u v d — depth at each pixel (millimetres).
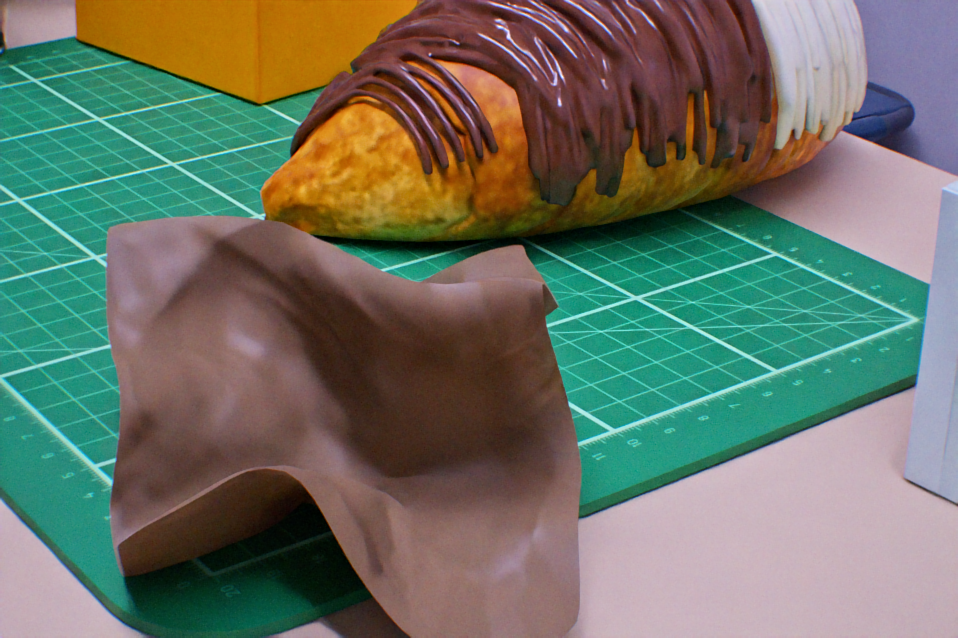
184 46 617
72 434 399
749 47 488
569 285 476
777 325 457
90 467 387
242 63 597
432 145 474
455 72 477
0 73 629
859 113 1897
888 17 1999
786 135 503
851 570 363
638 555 367
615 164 477
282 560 356
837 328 456
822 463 401
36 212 514
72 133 574
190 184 535
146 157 555
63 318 452
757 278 482
